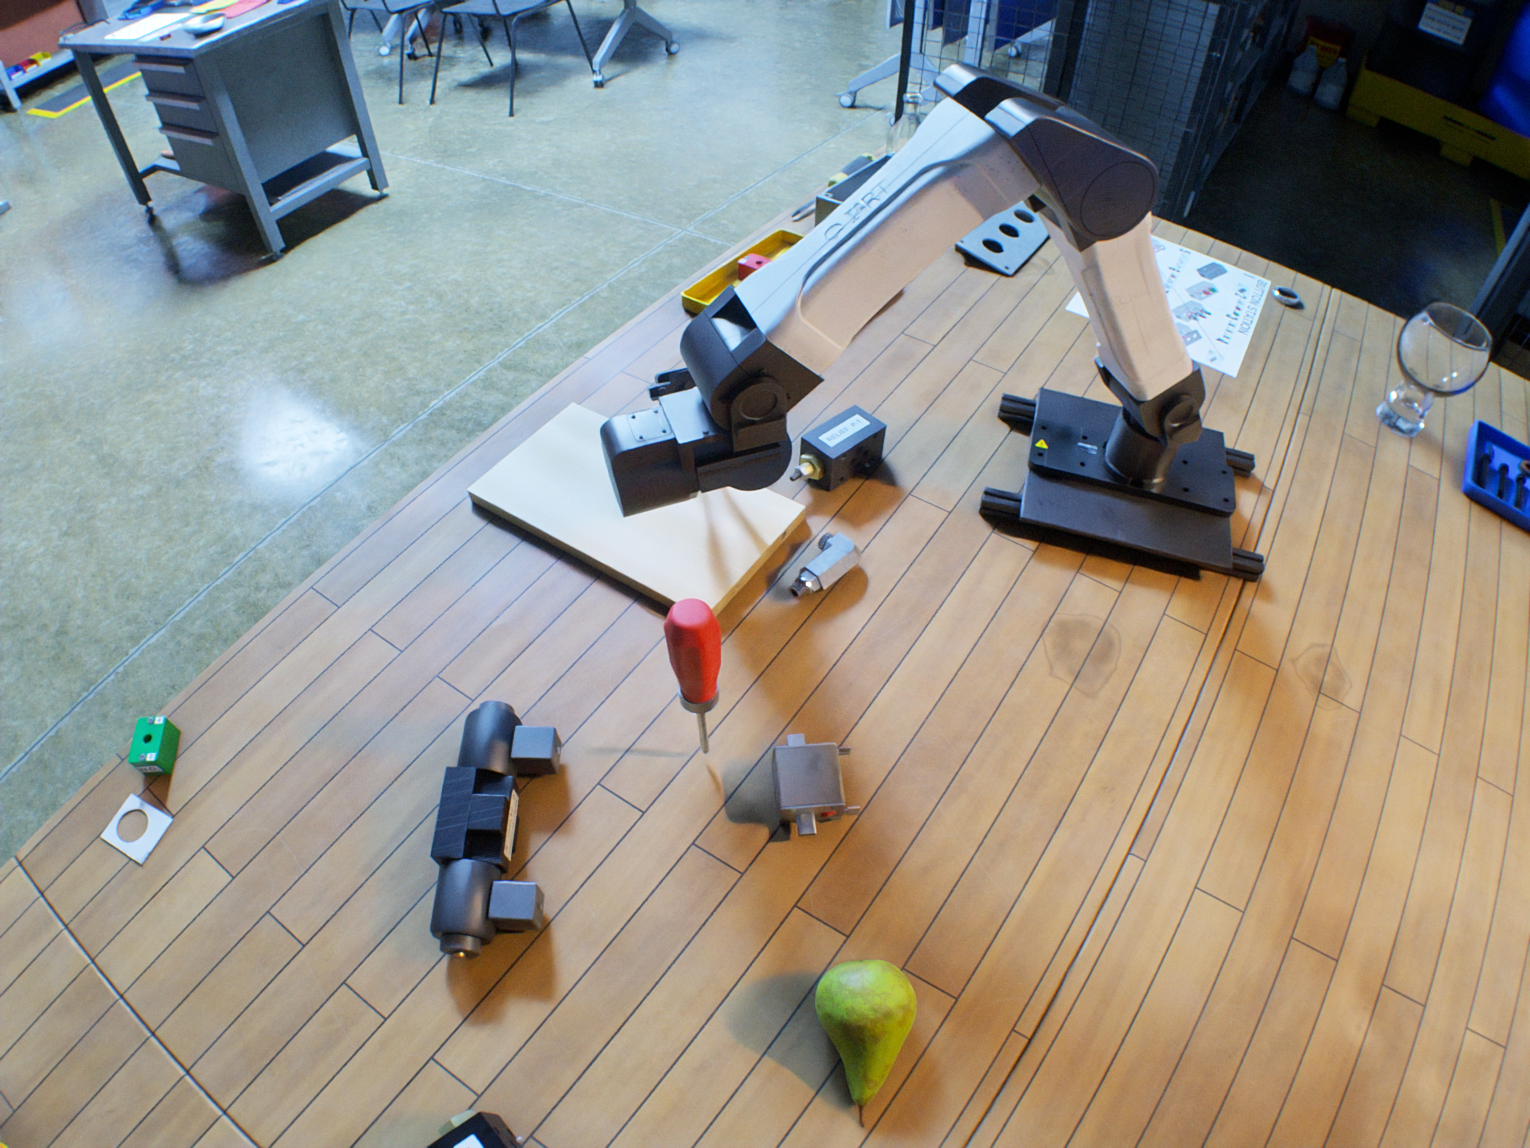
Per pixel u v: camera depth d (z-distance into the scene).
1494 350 2.044
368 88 3.892
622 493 0.584
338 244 2.859
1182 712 0.662
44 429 2.332
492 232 2.833
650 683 0.696
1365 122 3.683
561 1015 0.541
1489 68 3.426
